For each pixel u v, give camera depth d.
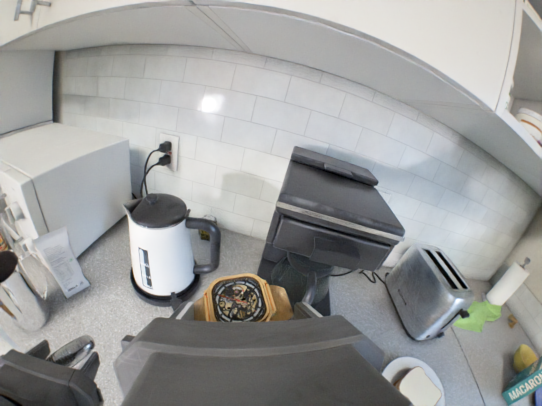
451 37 0.156
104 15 0.179
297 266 0.382
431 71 0.197
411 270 0.522
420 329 0.417
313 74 0.472
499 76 0.162
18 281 0.163
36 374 0.059
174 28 0.286
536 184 0.392
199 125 0.550
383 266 0.730
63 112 0.532
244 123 0.542
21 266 0.181
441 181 0.564
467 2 0.126
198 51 0.456
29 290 0.187
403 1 0.148
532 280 0.498
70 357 0.117
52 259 0.236
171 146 0.572
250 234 0.704
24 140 0.311
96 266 0.395
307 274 0.377
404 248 0.690
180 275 0.393
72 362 0.116
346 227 0.284
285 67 0.469
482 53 0.154
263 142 0.562
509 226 0.613
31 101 0.377
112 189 0.489
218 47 0.439
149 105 0.526
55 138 0.377
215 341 0.065
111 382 0.201
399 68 0.239
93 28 0.233
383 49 0.197
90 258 0.405
